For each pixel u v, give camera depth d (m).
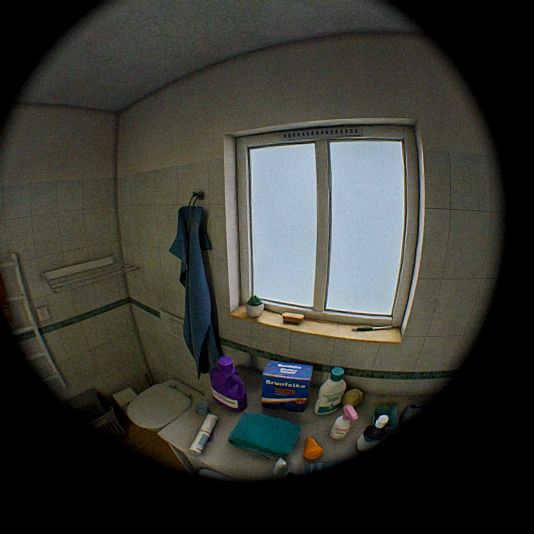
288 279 1.063
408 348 0.664
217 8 0.542
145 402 1.106
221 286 1.093
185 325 1.090
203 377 1.291
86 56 0.638
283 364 0.811
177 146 1.139
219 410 0.764
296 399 0.722
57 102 0.951
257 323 1.015
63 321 1.078
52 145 1.020
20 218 0.864
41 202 0.996
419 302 0.646
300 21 0.614
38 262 0.971
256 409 0.770
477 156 0.475
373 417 0.551
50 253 1.054
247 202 1.089
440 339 0.587
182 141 1.118
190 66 0.965
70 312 1.140
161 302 1.369
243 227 1.111
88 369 1.164
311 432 0.598
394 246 0.805
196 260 1.004
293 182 1.000
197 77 1.031
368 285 0.874
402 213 0.776
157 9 0.493
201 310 1.004
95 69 0.772
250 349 1.056
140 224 1.374
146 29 0.595
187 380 1.397
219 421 0.695
